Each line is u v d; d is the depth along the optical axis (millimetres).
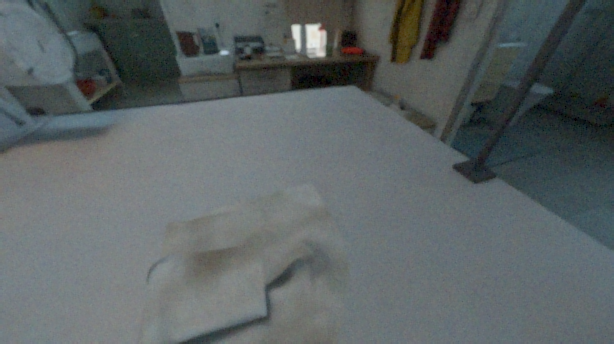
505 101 2282
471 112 2339
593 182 1677
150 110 709
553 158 1938
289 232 334
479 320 244
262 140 560
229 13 1899
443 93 1390
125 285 270
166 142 548
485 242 324
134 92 3252
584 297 264
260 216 358
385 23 1786
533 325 240
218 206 377
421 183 431
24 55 436
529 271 289
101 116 668
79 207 372
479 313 249
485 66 1195
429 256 305
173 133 586
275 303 254
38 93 1798
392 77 1832
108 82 2797
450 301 259
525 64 2679
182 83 1680
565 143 2154
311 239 317
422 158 501
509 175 1737
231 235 327
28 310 247
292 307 251
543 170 1794
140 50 3436
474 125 2460
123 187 413
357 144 549
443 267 293
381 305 255
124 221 349
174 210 369
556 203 1493
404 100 1746
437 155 512
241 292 253
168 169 459
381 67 1948
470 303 258
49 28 492
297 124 637
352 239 326
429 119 1539
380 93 1974
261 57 1689
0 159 482
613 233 1299
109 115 675
